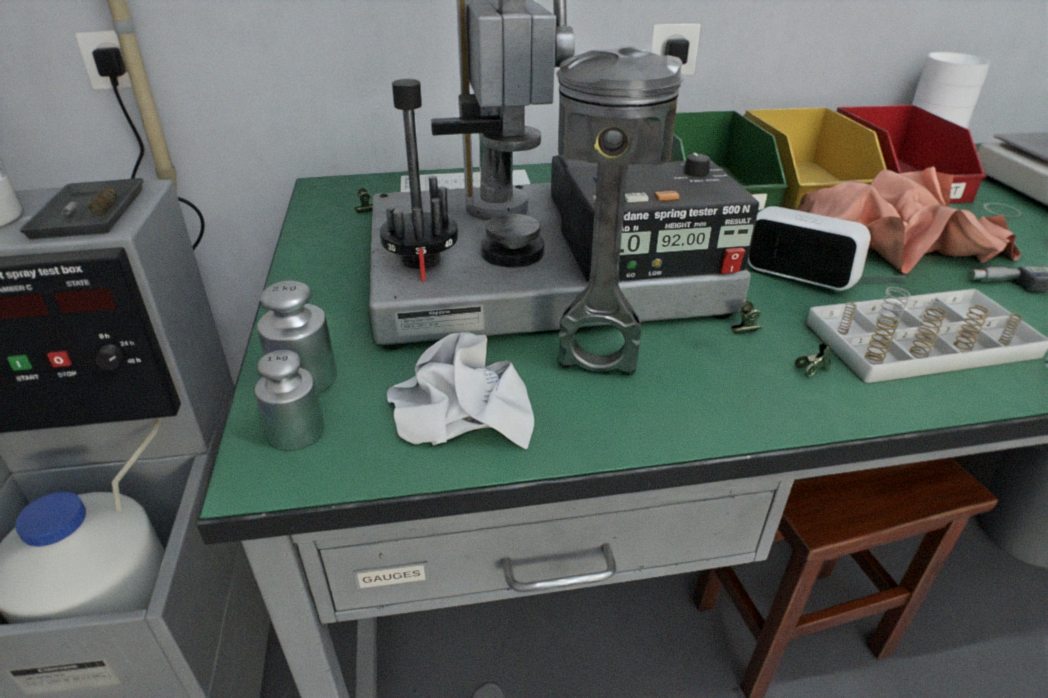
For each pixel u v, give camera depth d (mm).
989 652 1256
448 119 662
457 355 589
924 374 669
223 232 1165
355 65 1047
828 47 1152
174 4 957
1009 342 705
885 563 1431
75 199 893
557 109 1140
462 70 685
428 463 569
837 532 943
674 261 701
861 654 1259
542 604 1356
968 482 1020
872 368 648
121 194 905
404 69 1063
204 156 1087
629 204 668
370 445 587
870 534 941
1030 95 1268
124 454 978
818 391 649
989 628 1298
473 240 786
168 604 802
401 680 1223
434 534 613
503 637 1295
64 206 873
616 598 1367
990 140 1311
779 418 617
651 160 517
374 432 601
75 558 813
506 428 575
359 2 997
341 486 547
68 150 1044
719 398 641
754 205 678
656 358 695
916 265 866
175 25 972
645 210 662
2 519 935
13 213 833
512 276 715
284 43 1012
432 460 572
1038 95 1270
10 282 771
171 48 989
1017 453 1371
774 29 1120
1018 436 629
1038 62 1230
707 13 1088
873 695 1193
